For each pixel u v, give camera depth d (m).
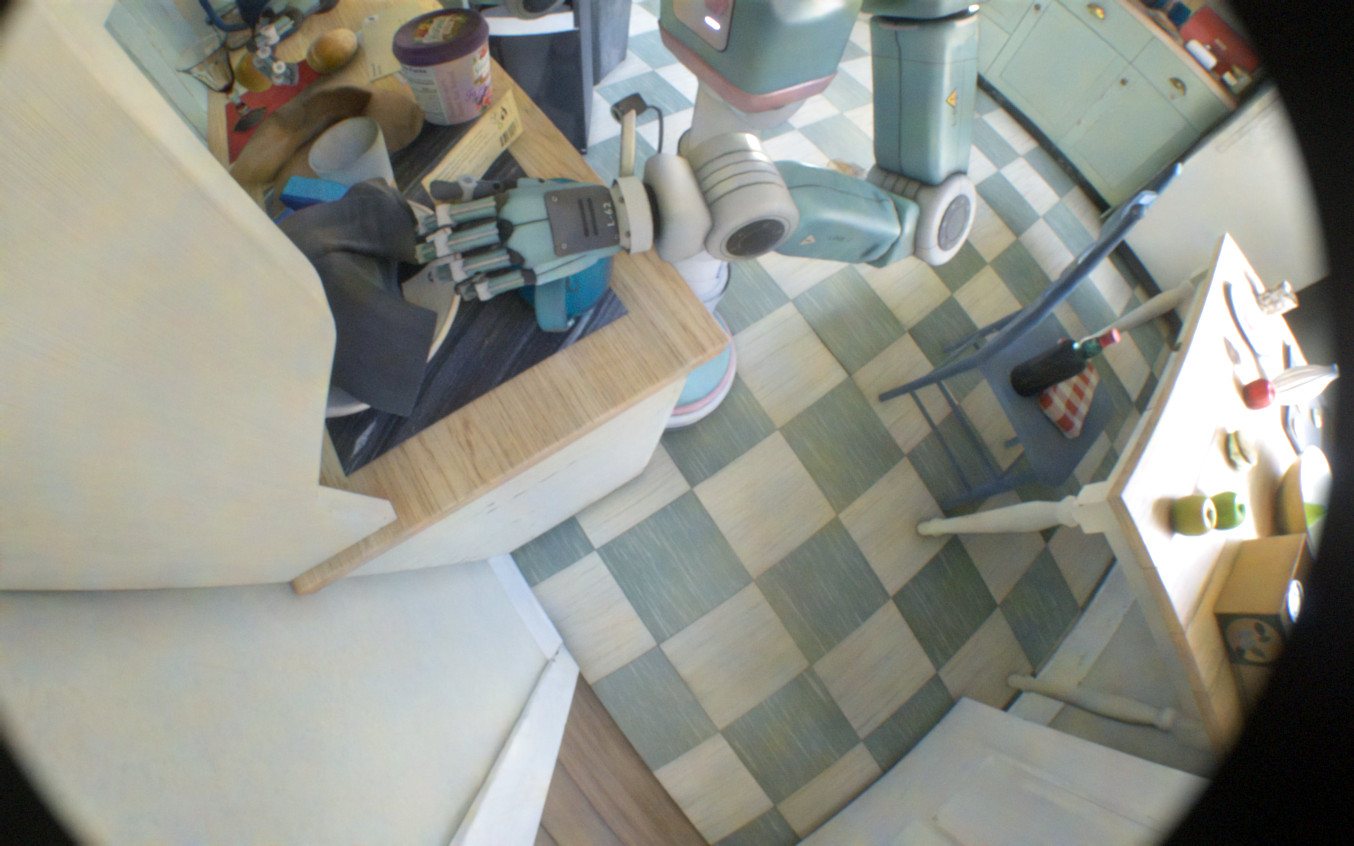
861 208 0.277
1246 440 0.483
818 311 1.434
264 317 0.117
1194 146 1.131
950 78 0.235
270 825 0.164
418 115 0.498
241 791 0.165
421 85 0.449
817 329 1.412
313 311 0.129
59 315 0.067
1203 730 0.398
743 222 0.236
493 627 0.782
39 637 0.111
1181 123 1.074
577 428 0.394
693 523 1.216
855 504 1.232
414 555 0.536
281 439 0.171
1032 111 1.720
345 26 0.623
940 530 1.094
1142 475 0.505
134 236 0.070
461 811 0.332
